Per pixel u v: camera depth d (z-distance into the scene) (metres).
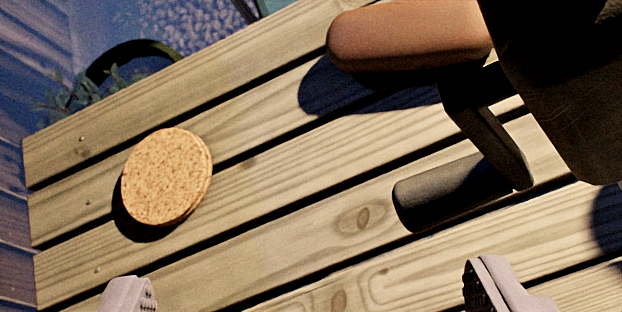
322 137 0.816
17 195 1.531
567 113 0.270
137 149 0.897
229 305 0.806
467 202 0.383
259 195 0.827
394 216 0.758
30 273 1.503
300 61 0.863
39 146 0.977
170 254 0.854
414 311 0.724
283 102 0.848
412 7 0.768
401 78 0.798
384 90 0.807
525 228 0.704
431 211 0.387
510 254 0.703
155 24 1.989
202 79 0.903
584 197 0.691
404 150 0.773
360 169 0.787
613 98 0.267
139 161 0.891
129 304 0.231
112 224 0.896
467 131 0.324
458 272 0.717
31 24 1.757
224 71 0.893
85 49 1.909
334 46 0.797
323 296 0.765
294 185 0.813
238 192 0.839
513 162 0.360
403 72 0.799
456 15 0.747
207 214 0.848
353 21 0.792
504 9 0.256
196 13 1.939
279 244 0.801
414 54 0.761
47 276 0.913
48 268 0.916
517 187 0.385
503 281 0.231
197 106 0.896
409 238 0.753
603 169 0.319
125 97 0.943
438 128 0.765
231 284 0.811
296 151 0.824
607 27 0.241
